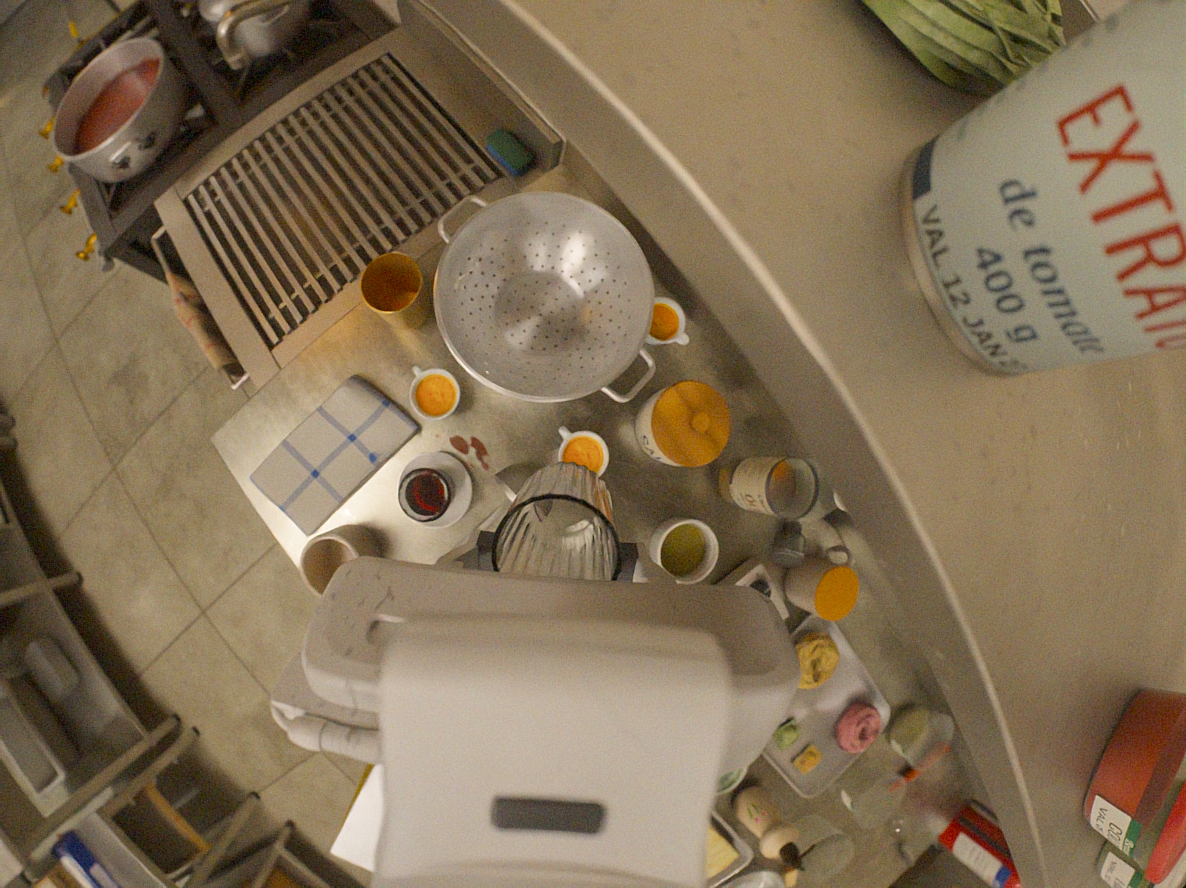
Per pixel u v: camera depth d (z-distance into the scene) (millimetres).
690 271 118
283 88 692
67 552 1249
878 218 100
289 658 1380
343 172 786
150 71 581
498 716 69
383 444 597
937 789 734
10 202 1195
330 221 681
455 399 582
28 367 1231
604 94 93
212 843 1001
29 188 1216
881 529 115
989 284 82
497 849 71
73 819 1152
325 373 600
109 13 1256
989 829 721
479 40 111
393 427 587
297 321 671
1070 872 121
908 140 104
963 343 99
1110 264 53
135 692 1273
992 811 770
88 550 1267
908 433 99
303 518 580
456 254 533
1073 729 113
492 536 243
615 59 92
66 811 661
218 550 1357
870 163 101
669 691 71
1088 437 113
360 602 172
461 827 71
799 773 681
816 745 686
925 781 728
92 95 548
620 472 651
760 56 98
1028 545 106
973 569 102
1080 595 112
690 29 95
